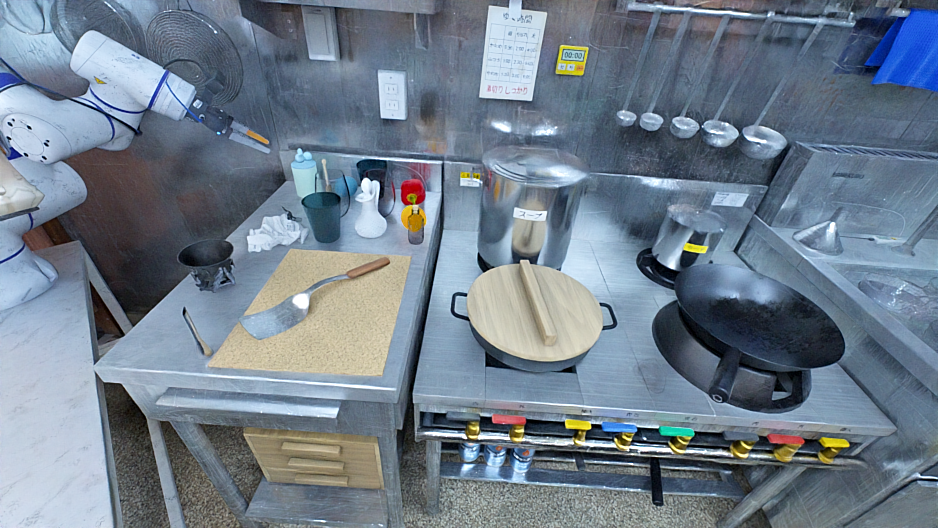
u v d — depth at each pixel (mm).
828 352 784
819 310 862
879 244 1124
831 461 814
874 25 950
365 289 808
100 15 1002
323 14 947
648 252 1253
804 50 921
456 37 1001
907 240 1074
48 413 737
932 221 1022
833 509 907
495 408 791
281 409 637
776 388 1042
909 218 1134
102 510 613
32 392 770
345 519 1009
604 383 826
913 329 860
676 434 786
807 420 782
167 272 1504
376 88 1081
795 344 858
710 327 922
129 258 1471
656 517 1215
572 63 1010
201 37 1023
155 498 1168
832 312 947
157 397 676
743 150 1041
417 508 1193
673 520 1211
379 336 704
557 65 1016
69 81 1102
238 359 643
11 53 1064
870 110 1063
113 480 673
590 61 1021
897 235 1168
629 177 1171
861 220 1143
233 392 656
